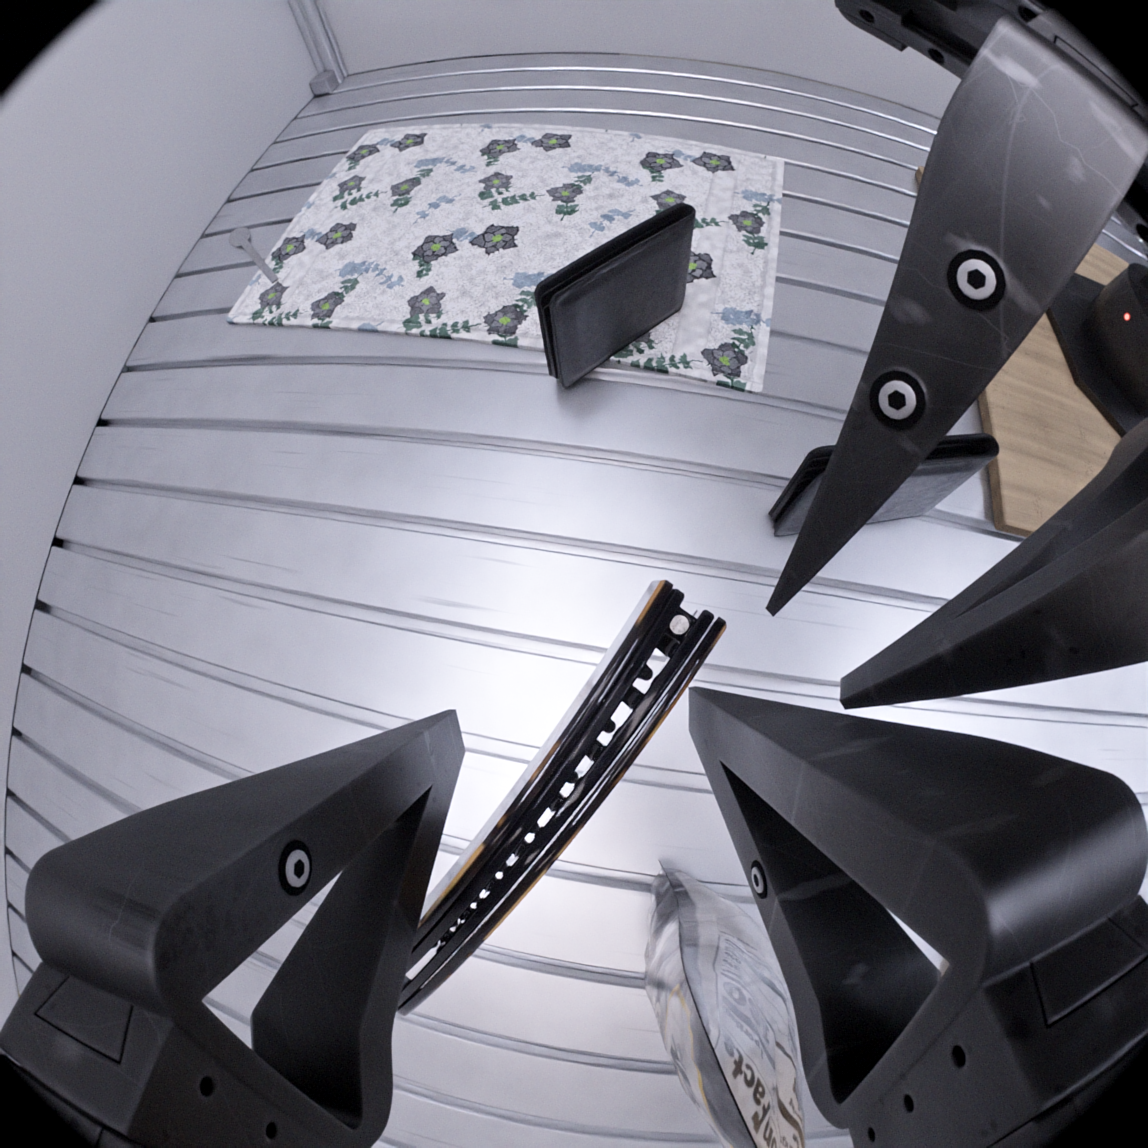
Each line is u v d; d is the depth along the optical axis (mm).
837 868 65
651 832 280
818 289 375
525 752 307
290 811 51
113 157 296
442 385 362
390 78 518
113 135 282
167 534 351
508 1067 244
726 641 304
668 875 260
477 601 320
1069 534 55
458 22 463
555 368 337
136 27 223
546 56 502
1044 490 297
